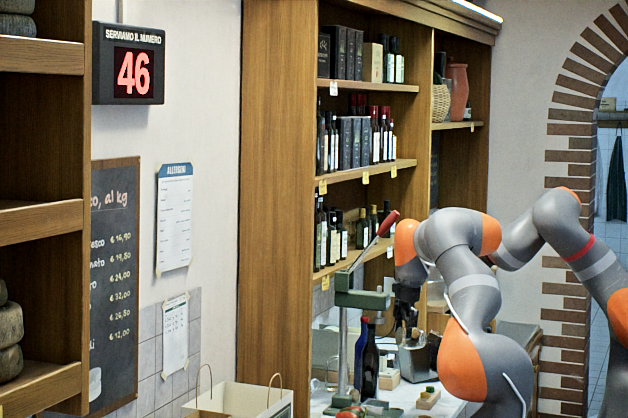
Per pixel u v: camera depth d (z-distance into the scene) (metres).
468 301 2.633
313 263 3.367
